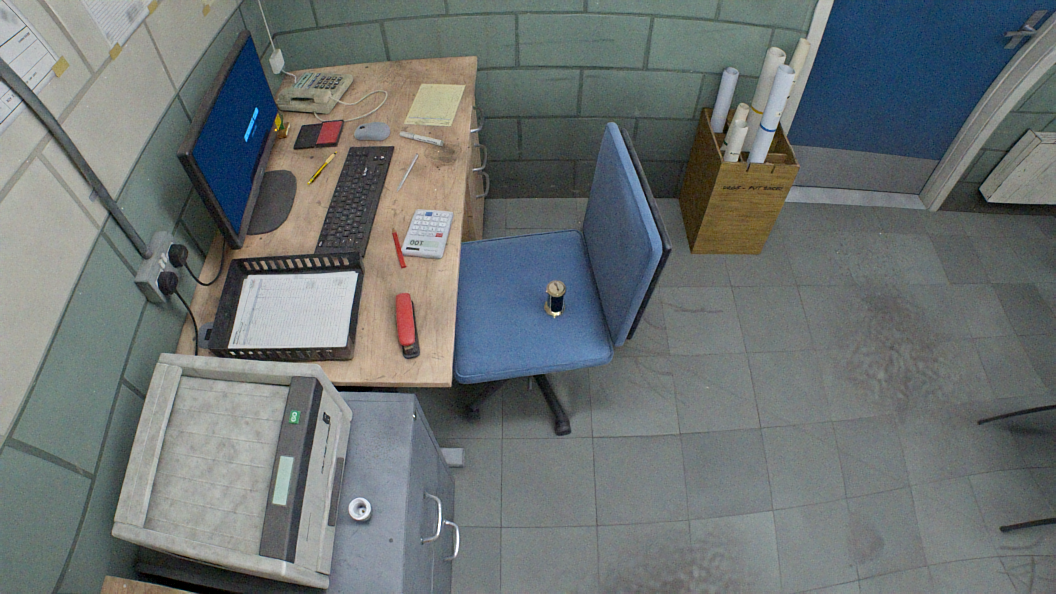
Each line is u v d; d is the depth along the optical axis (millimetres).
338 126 1637
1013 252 2269
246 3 1492
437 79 1775
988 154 2082
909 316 2077
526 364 1511
